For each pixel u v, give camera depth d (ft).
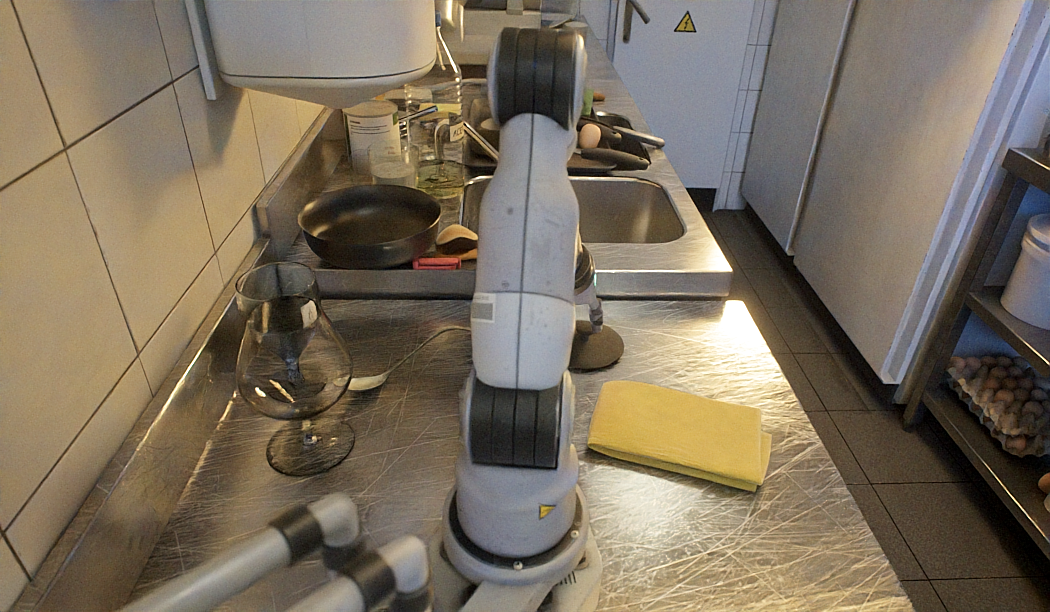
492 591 1.614
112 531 1.786
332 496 1.042
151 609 0.825
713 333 3.101
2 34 1.476
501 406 1.471
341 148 4.367
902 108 6.379
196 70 2.417
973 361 6.218
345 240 3.372
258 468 2.297
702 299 3.387
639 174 4.340
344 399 2.614
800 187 8.566
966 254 5.906
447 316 3.131
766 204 9.667
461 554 1.659
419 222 3.469
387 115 3.981
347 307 3.160
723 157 10.392
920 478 6.157
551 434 1.466
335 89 2.492
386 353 2.873
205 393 2.352
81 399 1.759
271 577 1.947
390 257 3.018
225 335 2.524
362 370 2.769
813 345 7.892
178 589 0.854
